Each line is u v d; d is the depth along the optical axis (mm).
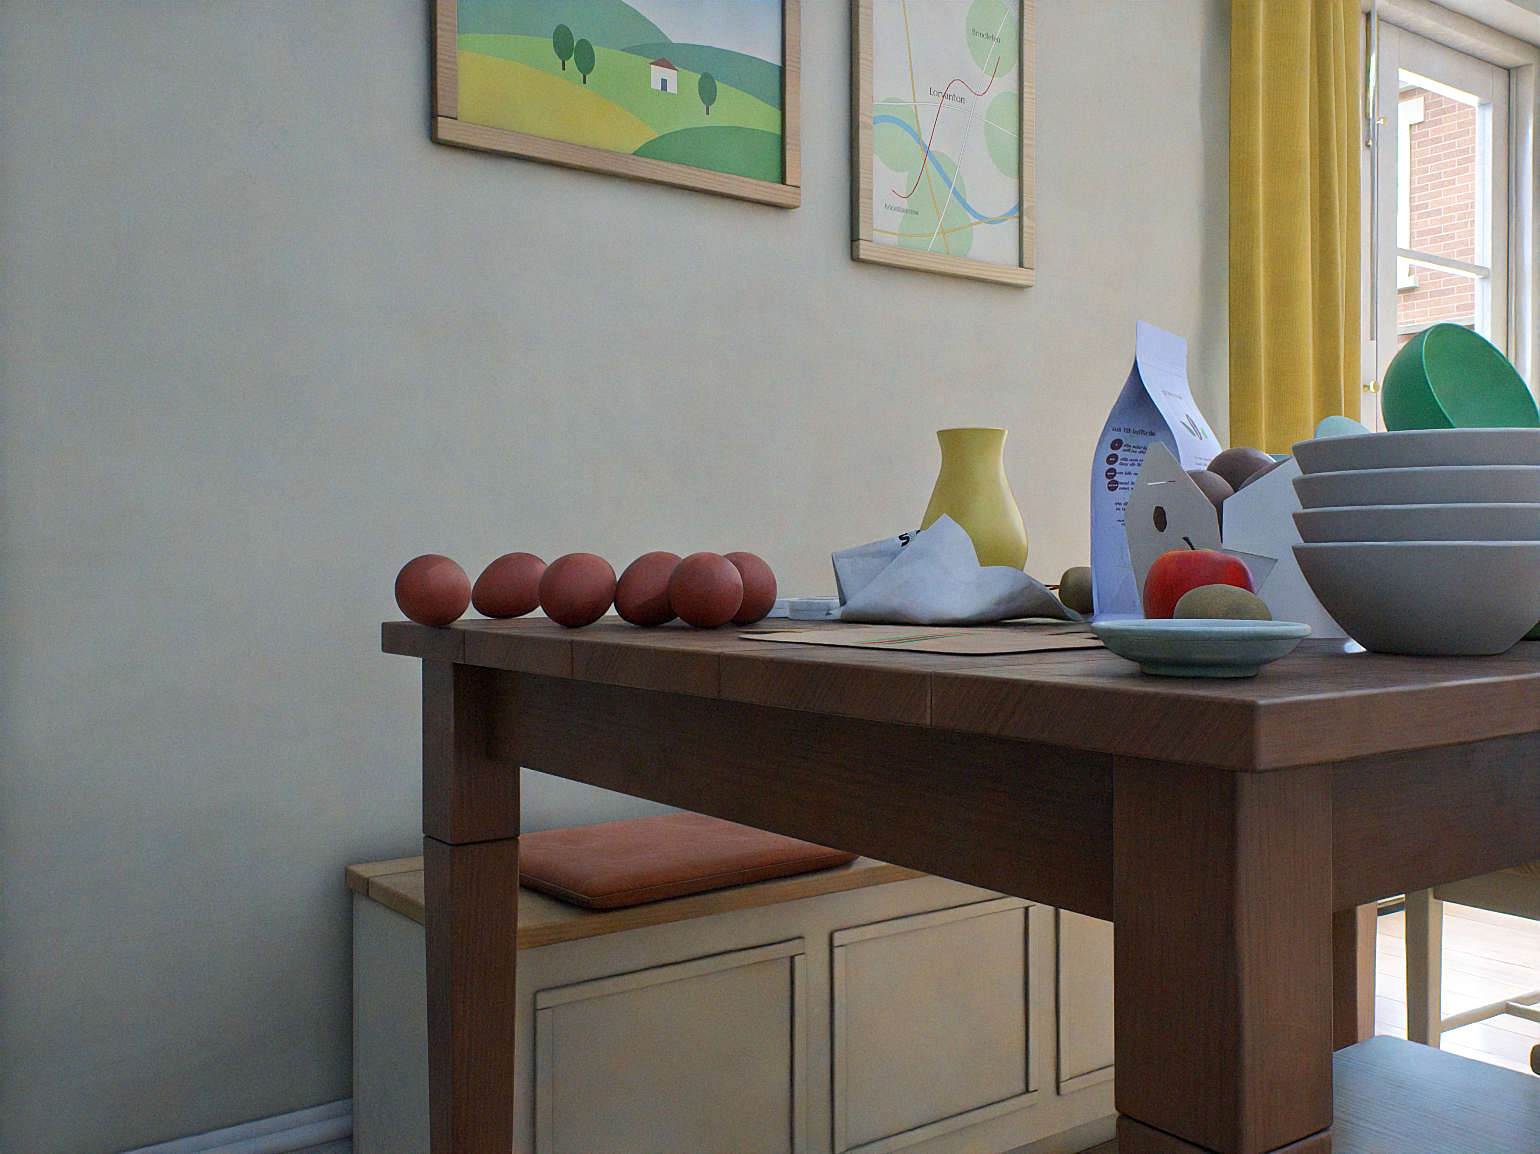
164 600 1542
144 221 1530
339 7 1656
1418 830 720
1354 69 2648
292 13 1624
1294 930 583
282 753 1617
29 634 1465
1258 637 600
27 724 1464
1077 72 2412
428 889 1236
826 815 830
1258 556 921
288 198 1621
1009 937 1790
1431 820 727
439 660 1213
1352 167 2648
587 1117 1431
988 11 2269
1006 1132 1787
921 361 2201
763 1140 1561
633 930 1462
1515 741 778
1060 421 2390
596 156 1833
